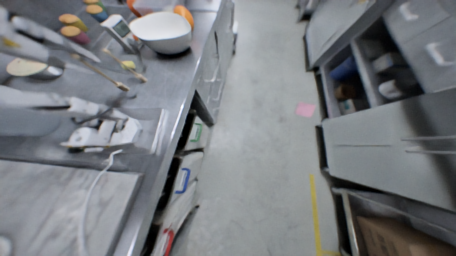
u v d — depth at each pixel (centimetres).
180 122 29.5
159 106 29.6
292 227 89.4
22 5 33.8
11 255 17.5
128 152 24.0
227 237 87.4
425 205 71.5
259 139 115.5
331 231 88.3
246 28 182.7
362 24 88.3
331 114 107.6
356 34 95.8
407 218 78.4
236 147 112.7
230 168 105.6
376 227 68.6
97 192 20.6
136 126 24.6
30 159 23.6
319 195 97.2
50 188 20.9
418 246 56.3
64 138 26.6
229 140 115.3
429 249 55.9
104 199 20.2
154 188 22.9
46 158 24.0
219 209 94.0
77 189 20.8
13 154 24.7
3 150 25.6
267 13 197.8
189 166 60.7
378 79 81.5
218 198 96.9
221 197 97.1
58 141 26.3
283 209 93.7
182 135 51.7
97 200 20.1
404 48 65.5
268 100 132.6
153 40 28.9
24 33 13.0
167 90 31.5
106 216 19.3
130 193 20.6
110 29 29.3
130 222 20.7
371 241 70.8
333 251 84.1
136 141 24.7
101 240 18.1
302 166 105.8
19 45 12.7
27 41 13.2
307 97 133.7
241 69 150.5
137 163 24.4
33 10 35.6
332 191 96.1
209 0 48.7
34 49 13.7
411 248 56.1
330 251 84.1
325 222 90.4
